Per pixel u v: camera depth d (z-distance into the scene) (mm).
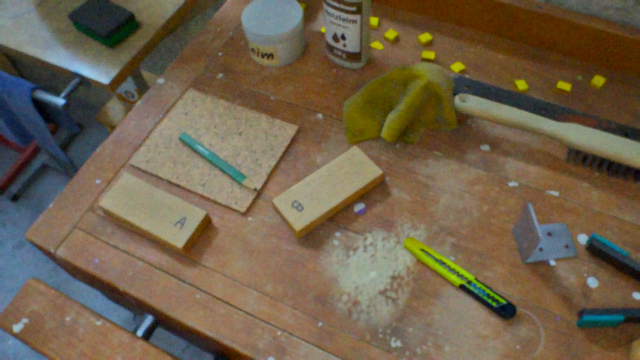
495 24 777
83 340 498
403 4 827
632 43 696
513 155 595
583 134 558
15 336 506
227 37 731
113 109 1256
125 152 625
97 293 1437
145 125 647
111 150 627
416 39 795
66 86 1817
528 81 736
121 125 649
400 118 587
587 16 715
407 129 621
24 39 754
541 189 568
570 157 580
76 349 494
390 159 600
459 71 748
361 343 485
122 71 710
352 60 666
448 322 491
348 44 645
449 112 596
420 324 492
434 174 585
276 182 590
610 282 504
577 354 468
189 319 505
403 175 587
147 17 765
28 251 1520
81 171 612
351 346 484
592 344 472
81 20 723
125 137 638
